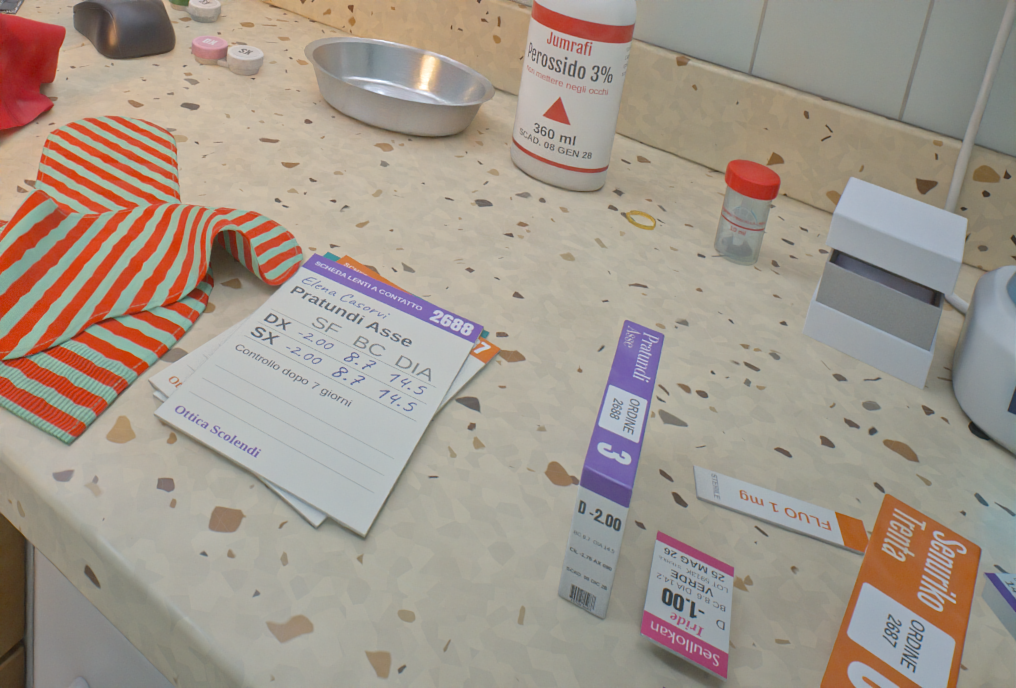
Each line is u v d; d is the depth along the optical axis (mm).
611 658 310
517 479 379
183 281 468
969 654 328
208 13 855
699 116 685
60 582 388
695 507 376
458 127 678
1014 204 574
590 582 322
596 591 321
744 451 410
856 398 455
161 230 510
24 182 553
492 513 361
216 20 870
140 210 529
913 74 604
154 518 340
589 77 602
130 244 495
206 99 698
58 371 402
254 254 468
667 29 698
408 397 411
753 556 357
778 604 338
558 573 339
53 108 652
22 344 413
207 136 639
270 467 364
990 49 576
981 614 344
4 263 443
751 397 446
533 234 567
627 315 498
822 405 447
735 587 342
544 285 516
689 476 392
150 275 472
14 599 441
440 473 377
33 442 367
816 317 495
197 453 372
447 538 348
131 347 423
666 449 406
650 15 705
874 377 472
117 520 338
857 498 392
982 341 438
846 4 622
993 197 580
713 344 483
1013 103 573
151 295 457
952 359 496
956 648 265
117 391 396
